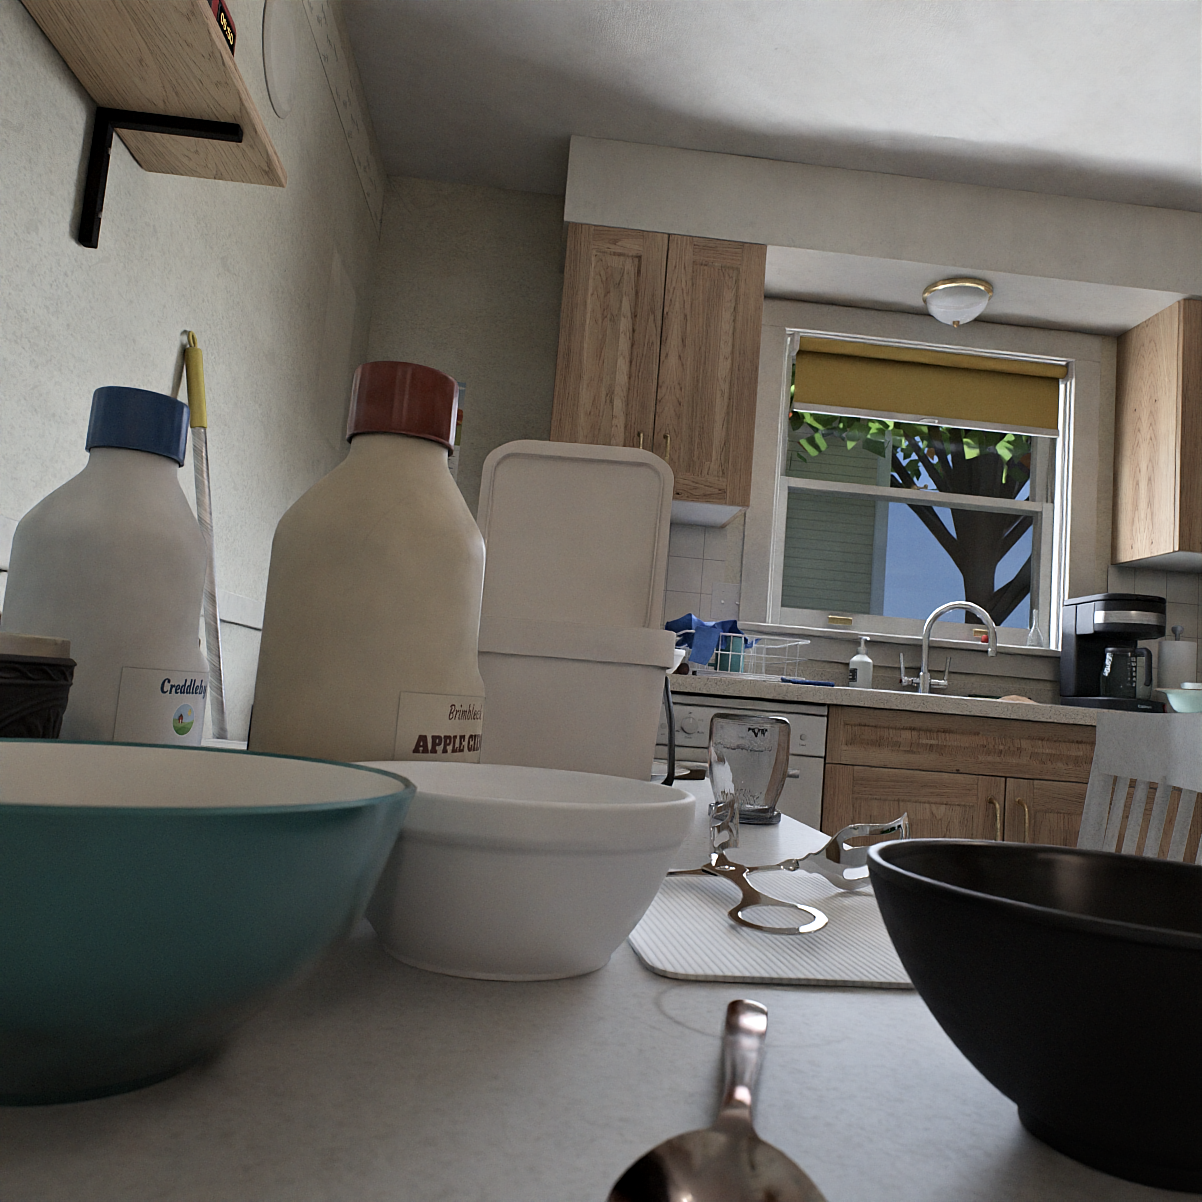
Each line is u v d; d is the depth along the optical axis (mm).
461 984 312
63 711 419
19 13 981
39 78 1028
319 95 2149
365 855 223
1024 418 3106
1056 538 3112
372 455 460
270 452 2014
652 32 2279
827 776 2348
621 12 2221
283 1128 204
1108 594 2755
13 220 1003
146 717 523
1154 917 284
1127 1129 198
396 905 315
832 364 3071
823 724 2342
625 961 355
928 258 2769
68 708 509
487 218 3031
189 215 1469
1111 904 290
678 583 2966
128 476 546
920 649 2997
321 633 430
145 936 183
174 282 1435
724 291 2710
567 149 2798
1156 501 2886
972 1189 202
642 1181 172
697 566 2976
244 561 1901
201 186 1507
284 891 201
